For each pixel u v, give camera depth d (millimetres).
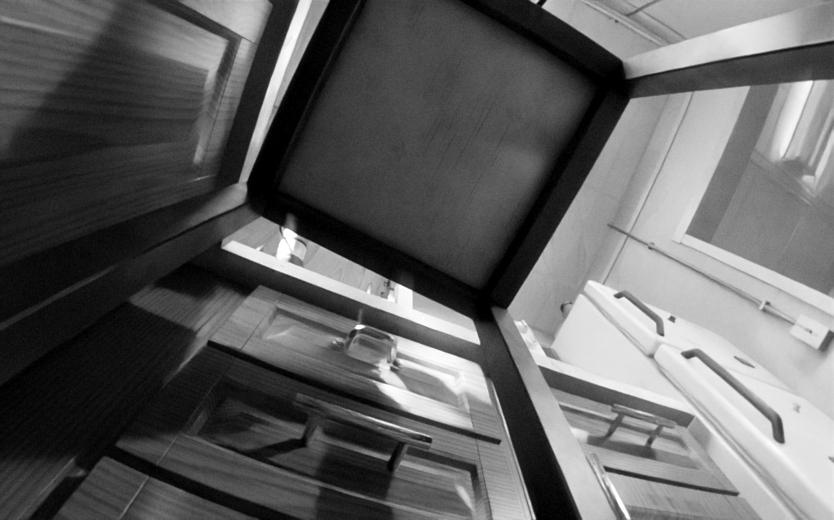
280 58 488
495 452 403
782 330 1129
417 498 317
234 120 504
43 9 168
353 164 437
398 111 422
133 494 213
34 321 130
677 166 1992
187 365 344
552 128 428
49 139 210
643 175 2288
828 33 146
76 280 155
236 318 447
